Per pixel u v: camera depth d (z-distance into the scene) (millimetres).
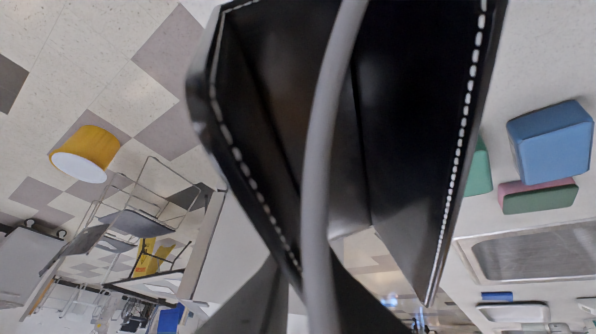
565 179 402
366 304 59
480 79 63
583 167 341
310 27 113
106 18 1185
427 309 5058
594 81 291
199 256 1164
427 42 73
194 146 1846
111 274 5510
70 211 3021
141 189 2426
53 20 1218
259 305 59
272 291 64
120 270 5130
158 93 1499
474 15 57
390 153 127
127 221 1941
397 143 116
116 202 2703
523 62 283
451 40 65
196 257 1160
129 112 1645
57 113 1721
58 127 1835
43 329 6168
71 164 1650
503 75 297
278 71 122
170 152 1930
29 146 2058
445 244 114
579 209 485
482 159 349
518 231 564
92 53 1336
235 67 71
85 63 1389
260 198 50
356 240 2835
